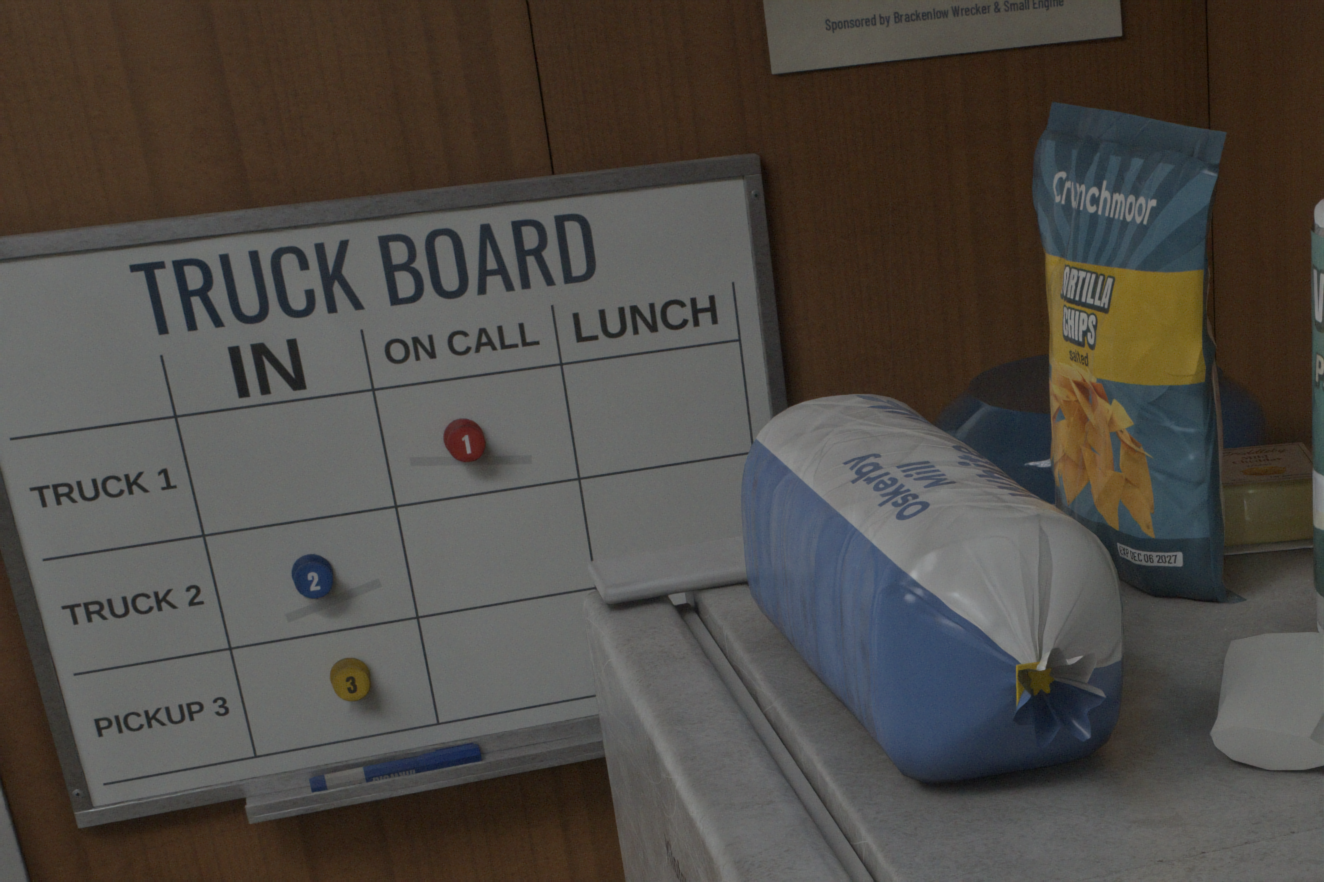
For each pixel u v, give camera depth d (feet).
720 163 5.763
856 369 6.170
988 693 3.250
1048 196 4.121
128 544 5.632
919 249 6.099
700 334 5.934
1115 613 3.343
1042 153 4.129
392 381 5.702
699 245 5.841
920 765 3.323
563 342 5.816
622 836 4.521
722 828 3.350
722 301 5.920
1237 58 5.994
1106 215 3.949
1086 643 3.297
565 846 6.423
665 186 5.751
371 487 5.789
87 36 5.195
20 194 5.275
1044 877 3.106
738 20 5.695
